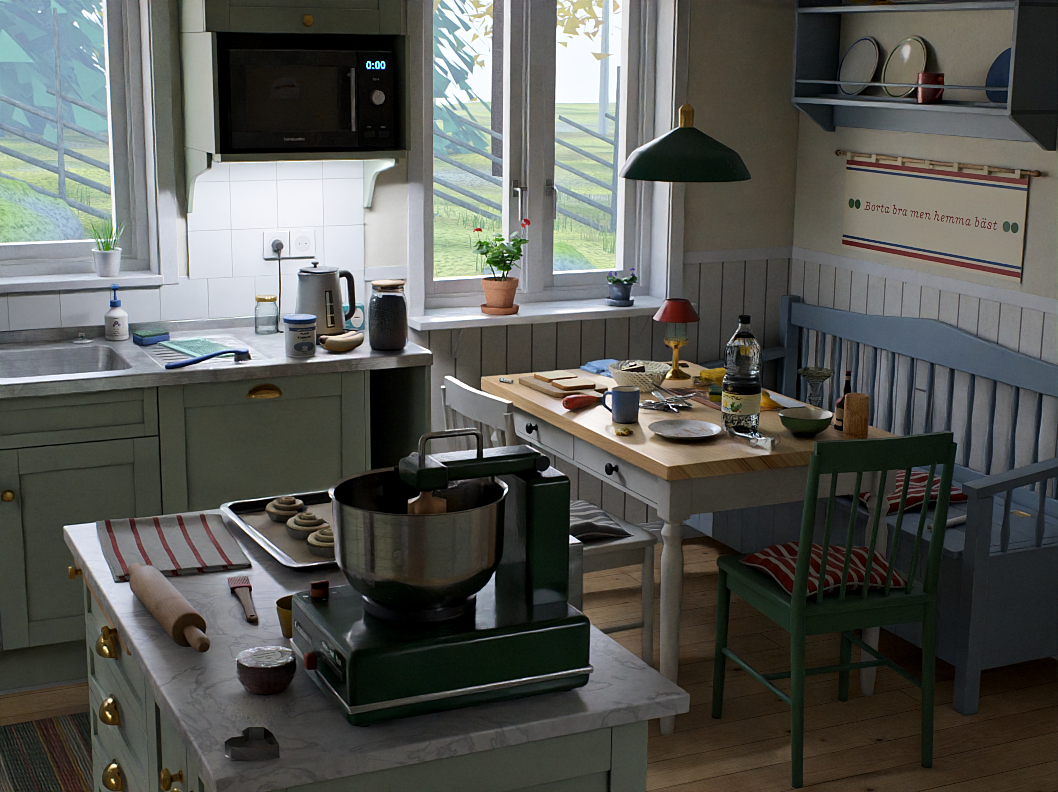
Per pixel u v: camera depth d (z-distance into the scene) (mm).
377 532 2184
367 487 2380
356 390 4632
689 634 4947
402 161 5166
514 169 5504
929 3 4804
